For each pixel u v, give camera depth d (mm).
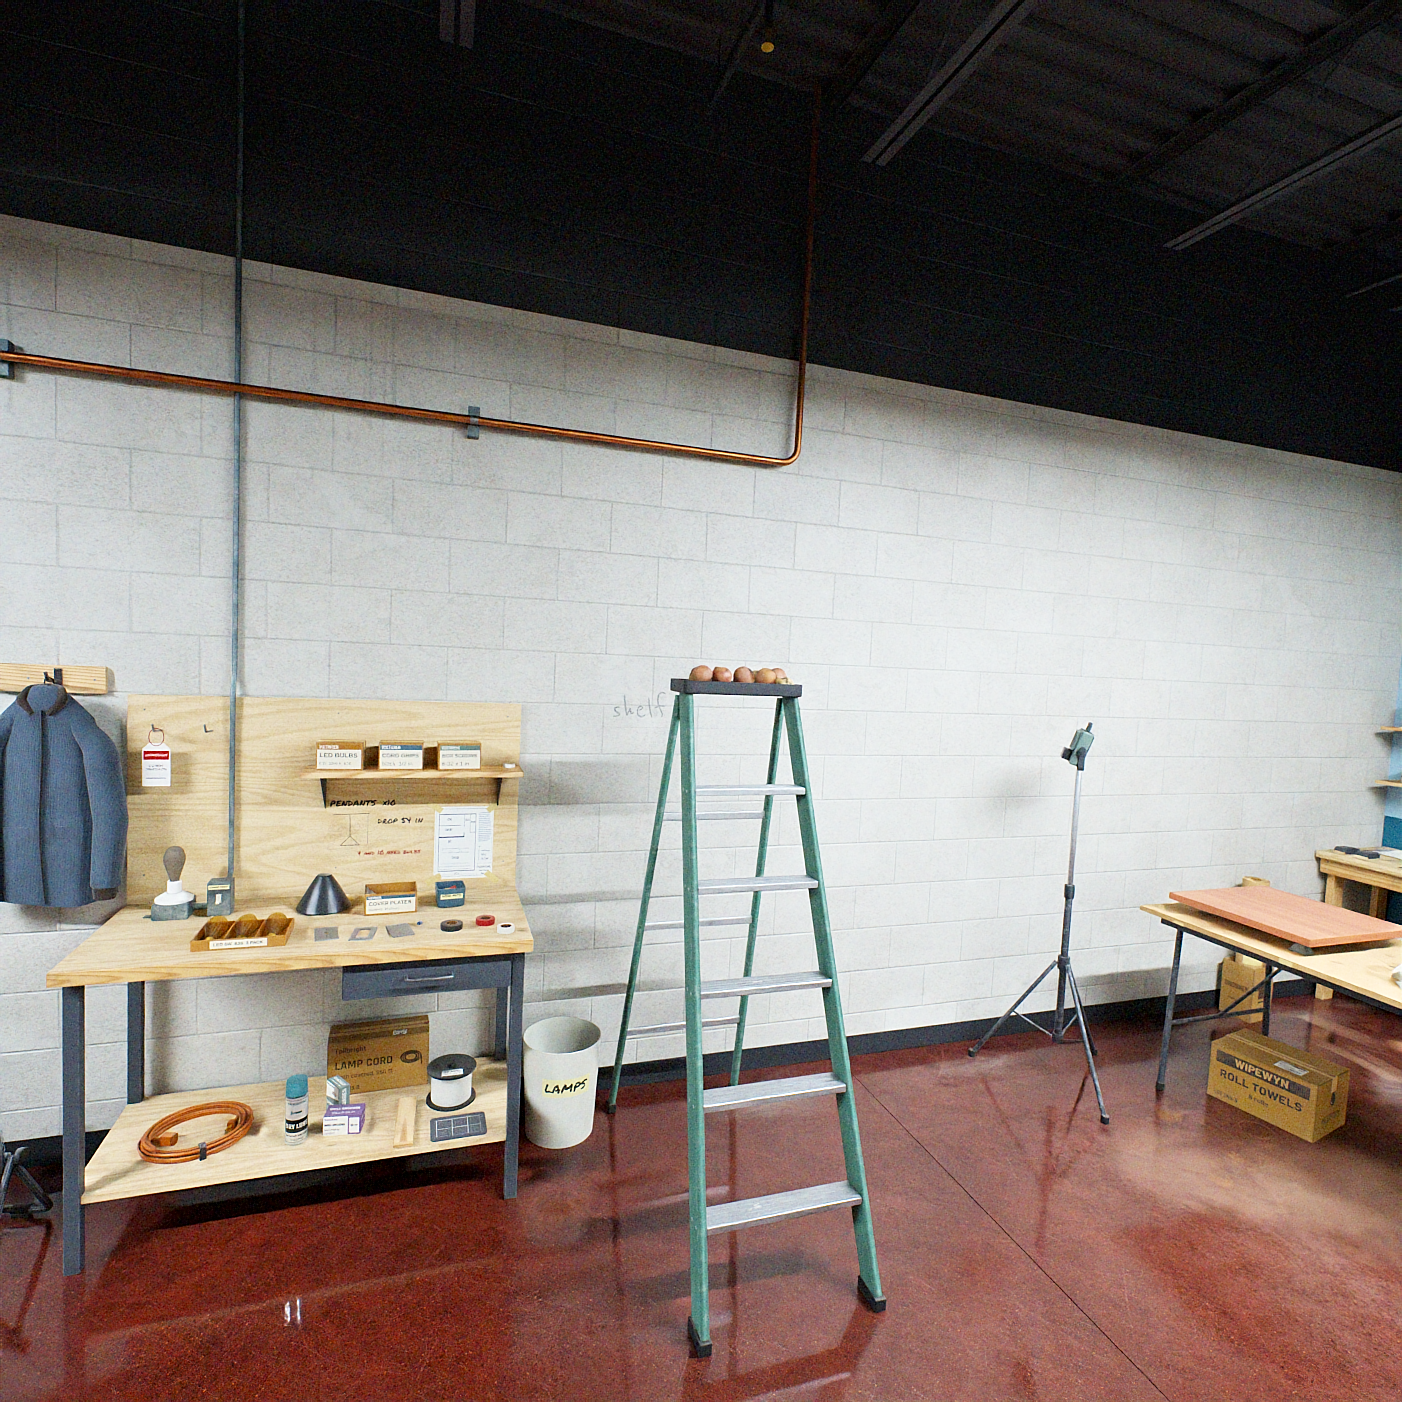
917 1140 3039
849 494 3445
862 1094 3344
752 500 3302
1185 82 3110
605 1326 2135
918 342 3497
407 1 2747
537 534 3029
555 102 2930
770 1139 3000
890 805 3635
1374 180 3687
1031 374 3703
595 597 3120
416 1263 2320
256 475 2710
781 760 3438
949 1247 2487
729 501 3269
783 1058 3551
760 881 2481
